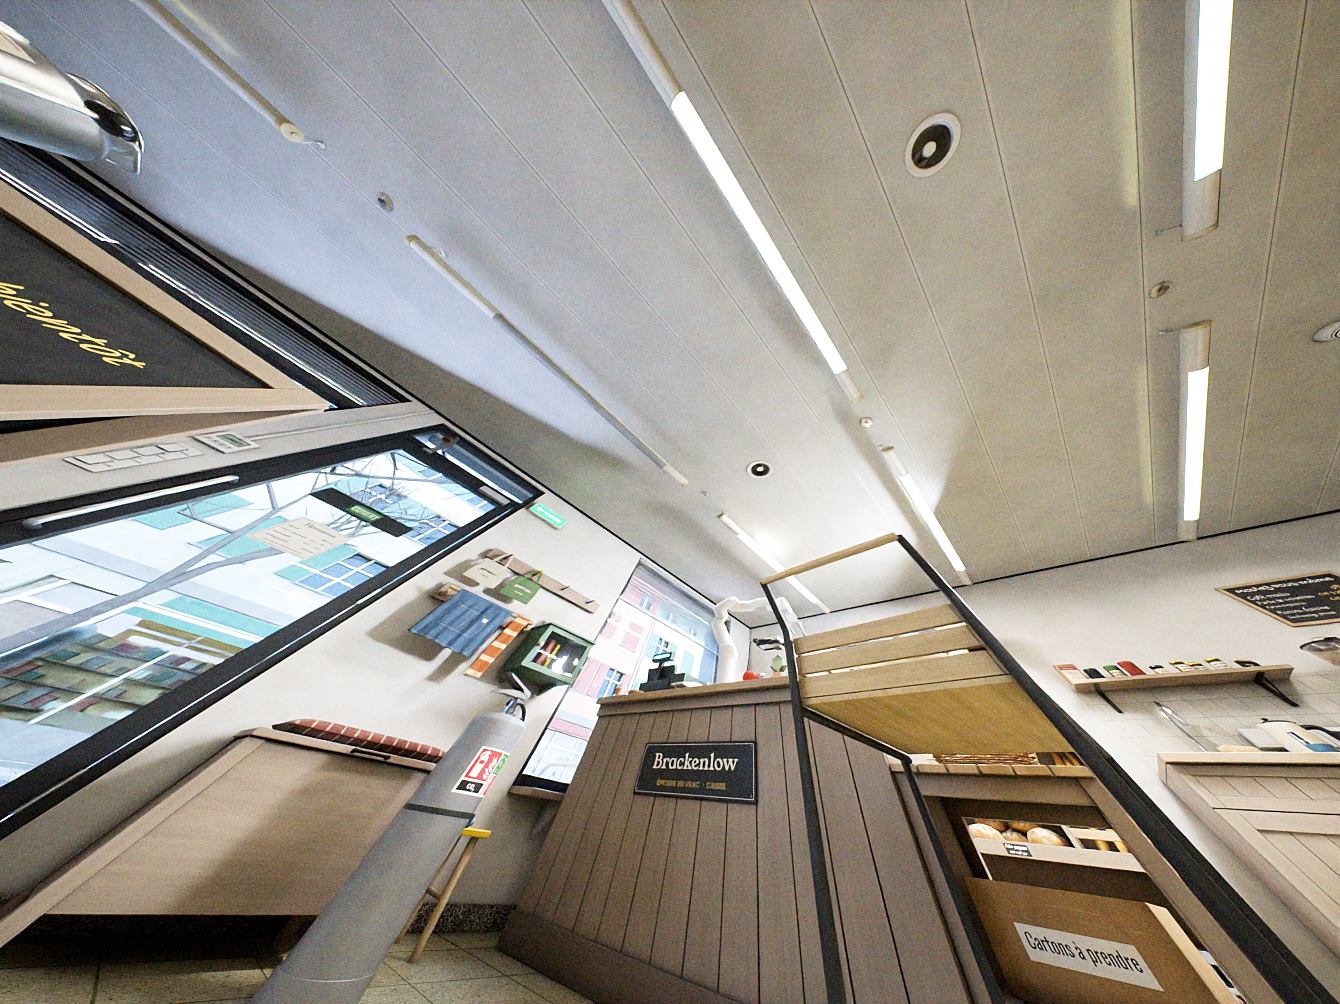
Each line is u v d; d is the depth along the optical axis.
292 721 0.953
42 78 0.574
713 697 1.413
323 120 1.358
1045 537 2.486
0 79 0.466
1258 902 1.247
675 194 1.394
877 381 1.832
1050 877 1.512
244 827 0.792
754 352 1.799
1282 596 1.877
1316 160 1.149
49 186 1.456
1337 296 1.383
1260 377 1.616
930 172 1.266
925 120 1.181
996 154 1.220
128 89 1.359
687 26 1.103
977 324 1.595
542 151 1.349
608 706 1.731
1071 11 1.008
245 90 1.219
